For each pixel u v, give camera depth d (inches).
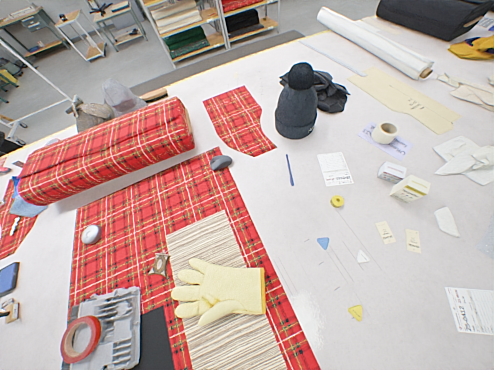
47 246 24.22
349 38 39.94
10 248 24.75
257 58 41.65
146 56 132.49
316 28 119.83
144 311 18.77
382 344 15.11
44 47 164.84
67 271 22.05
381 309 16.38
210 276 18.69
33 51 162.40
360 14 124.03
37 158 25.73
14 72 150.86
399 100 29.40
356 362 14.76
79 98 108.30
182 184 26.41
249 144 28.49
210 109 34.08
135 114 27.51
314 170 24.85
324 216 21.60
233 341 16.60
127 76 120.22
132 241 22.99
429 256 17.95
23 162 32.13
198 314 17.44
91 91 117.41
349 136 26.97
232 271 18.72
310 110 23.29
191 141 27.59
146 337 17.50
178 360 16.32
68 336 16.36
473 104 27.14
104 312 18.47
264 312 16.55
